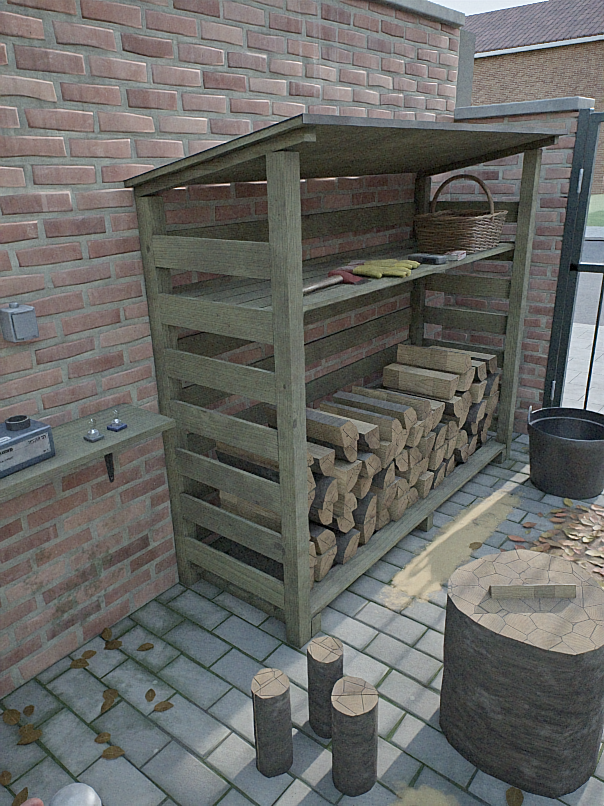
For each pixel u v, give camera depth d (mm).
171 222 1944
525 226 2748
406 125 1667
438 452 2651
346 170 2374
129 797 1519
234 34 1989
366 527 2296
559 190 2984
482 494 2832
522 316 2901
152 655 1953
